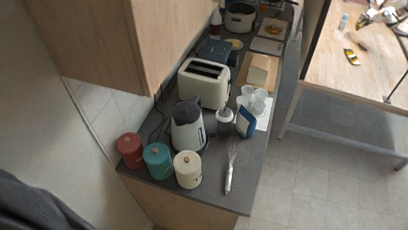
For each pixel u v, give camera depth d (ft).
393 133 7.461
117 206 3.678
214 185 3.205
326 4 3.952
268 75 4.565
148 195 3.744
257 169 3.363
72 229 2.100
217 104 3.911
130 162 3.171
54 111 2.014
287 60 9.932
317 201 6.007
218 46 4.728
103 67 1.674
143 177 3.260
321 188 6.248
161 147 3.053
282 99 8.428
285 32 5.720
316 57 5.993
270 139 7.320
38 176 1.954
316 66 5.741
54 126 2.054
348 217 5.673
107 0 1.216
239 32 5.563
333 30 7.015
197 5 2.159
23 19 1.462
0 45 1.354
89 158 2.716
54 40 1.618
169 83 4.466
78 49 1.610
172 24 1.769
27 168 1.810
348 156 6.897
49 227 1.640
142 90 1.737
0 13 1.255
